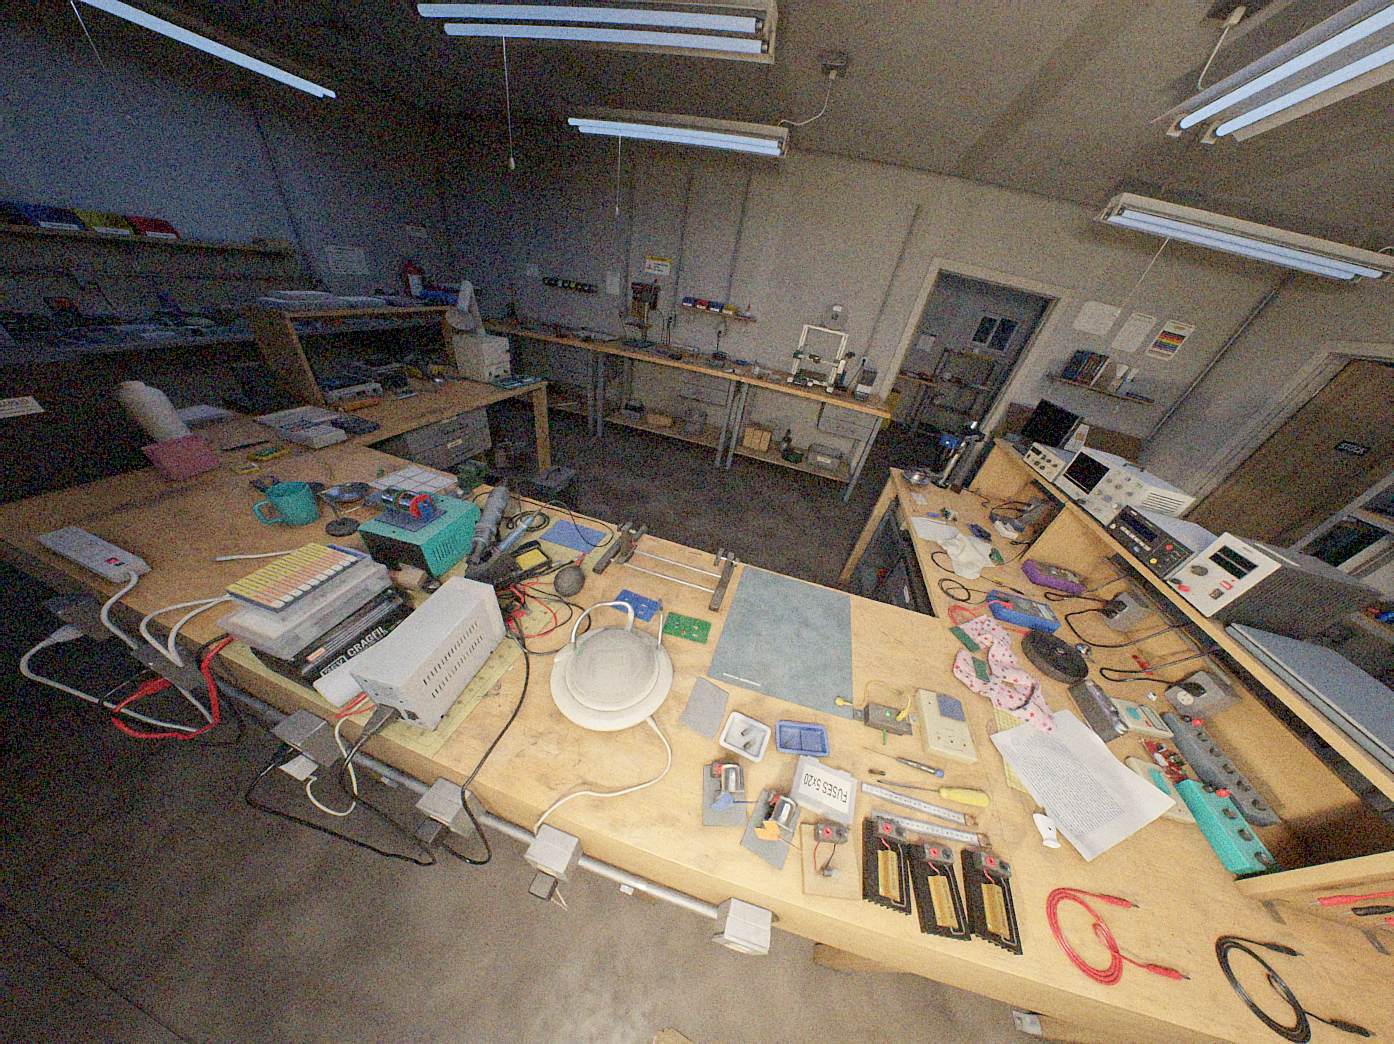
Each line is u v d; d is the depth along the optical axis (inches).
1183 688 30.78
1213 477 92.59
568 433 137.21
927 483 67.49
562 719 23.31
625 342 125.99
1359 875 16.27
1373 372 71.74
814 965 35.03
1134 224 59.99
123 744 38.35
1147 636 35.82
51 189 58.38
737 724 25.10
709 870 18.01
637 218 117.30
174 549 27.62
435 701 20.52
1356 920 18.54
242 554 28.67
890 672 31.13
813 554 99.43
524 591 31.34
